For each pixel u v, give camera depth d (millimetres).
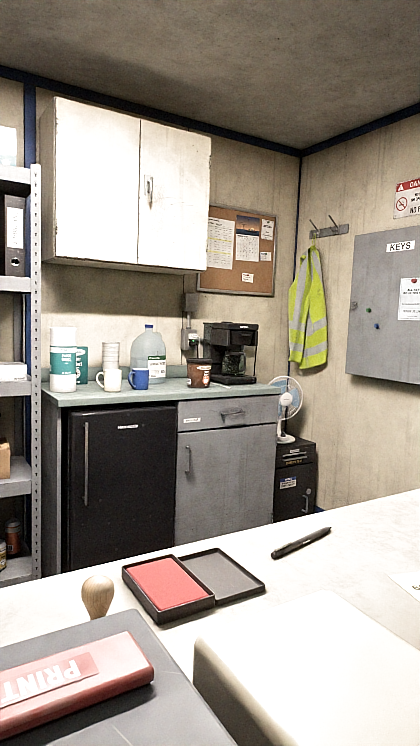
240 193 2883
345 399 2819
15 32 1897
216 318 2898
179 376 2788
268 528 767
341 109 2467
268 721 262
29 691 214
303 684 285
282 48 1936
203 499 2371
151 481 2150
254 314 3040
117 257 2222
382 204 2562
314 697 276
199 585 578
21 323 2321
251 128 2758
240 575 617
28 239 2297
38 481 2055
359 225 2697
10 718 200
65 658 235
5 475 2043
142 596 547
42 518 2258
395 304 2402
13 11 1764
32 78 2226
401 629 525
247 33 1843
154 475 2154
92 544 2039
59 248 2085
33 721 203
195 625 518
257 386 2545
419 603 576
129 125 2180
